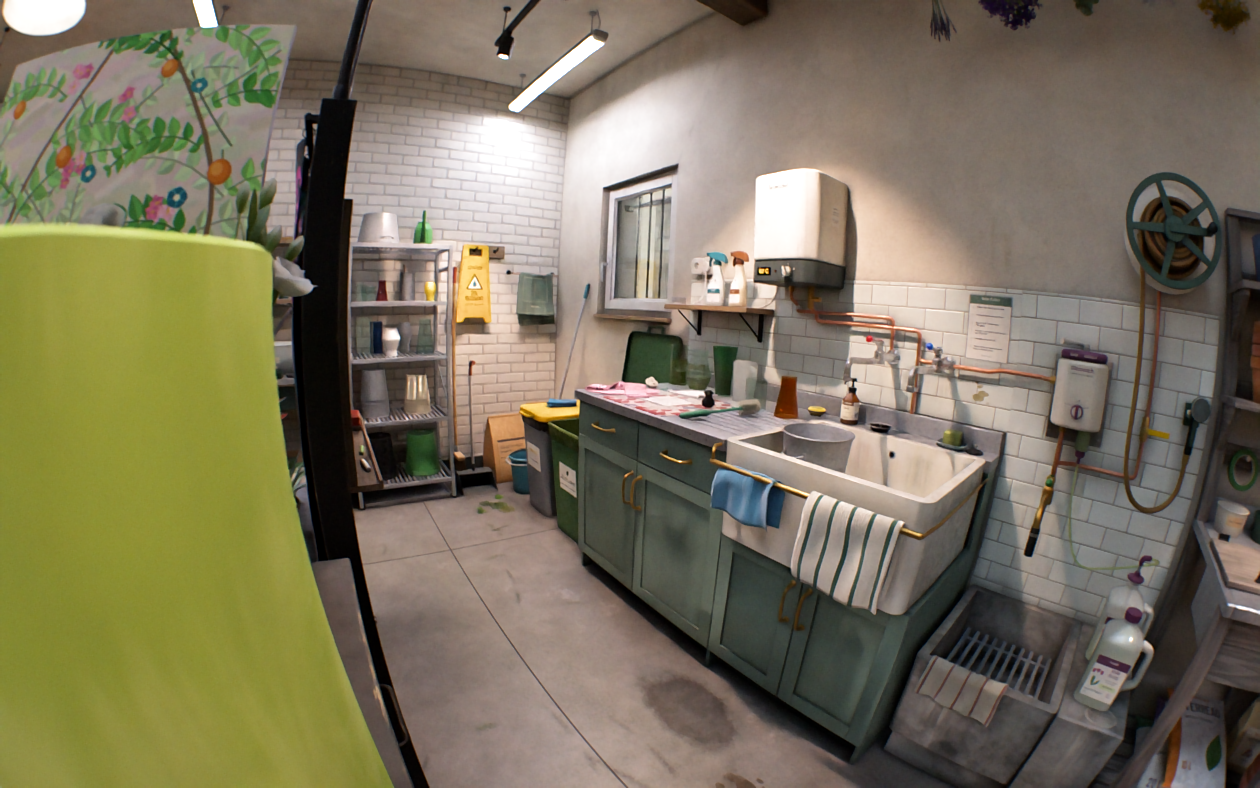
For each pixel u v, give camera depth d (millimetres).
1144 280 794
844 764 1080
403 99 2727
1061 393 1041
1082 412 973
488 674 1468
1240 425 602
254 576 109
